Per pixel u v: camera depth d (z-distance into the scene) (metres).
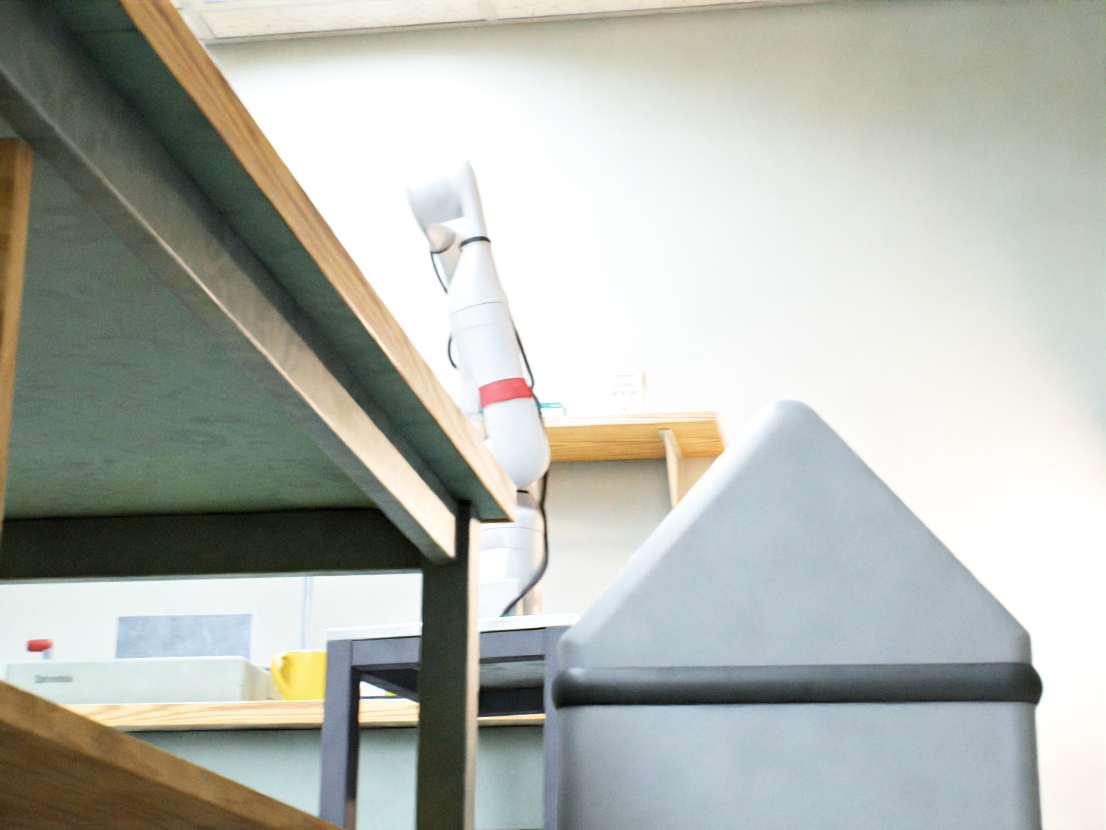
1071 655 4.053
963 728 1.678
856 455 1.763
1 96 1.140
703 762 1.694
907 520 1.734
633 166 4.483
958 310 4.281
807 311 4.331
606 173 4.489
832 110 4.447
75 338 1.711
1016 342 4.243
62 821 1.475
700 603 1.731
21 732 1.100
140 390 1.838
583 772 1.703
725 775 1.689
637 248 4.429
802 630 1.715
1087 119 4.352
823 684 1.694
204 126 1.328
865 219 4.367
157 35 1.219
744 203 4.420
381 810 3.528
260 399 1.859
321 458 2.033
